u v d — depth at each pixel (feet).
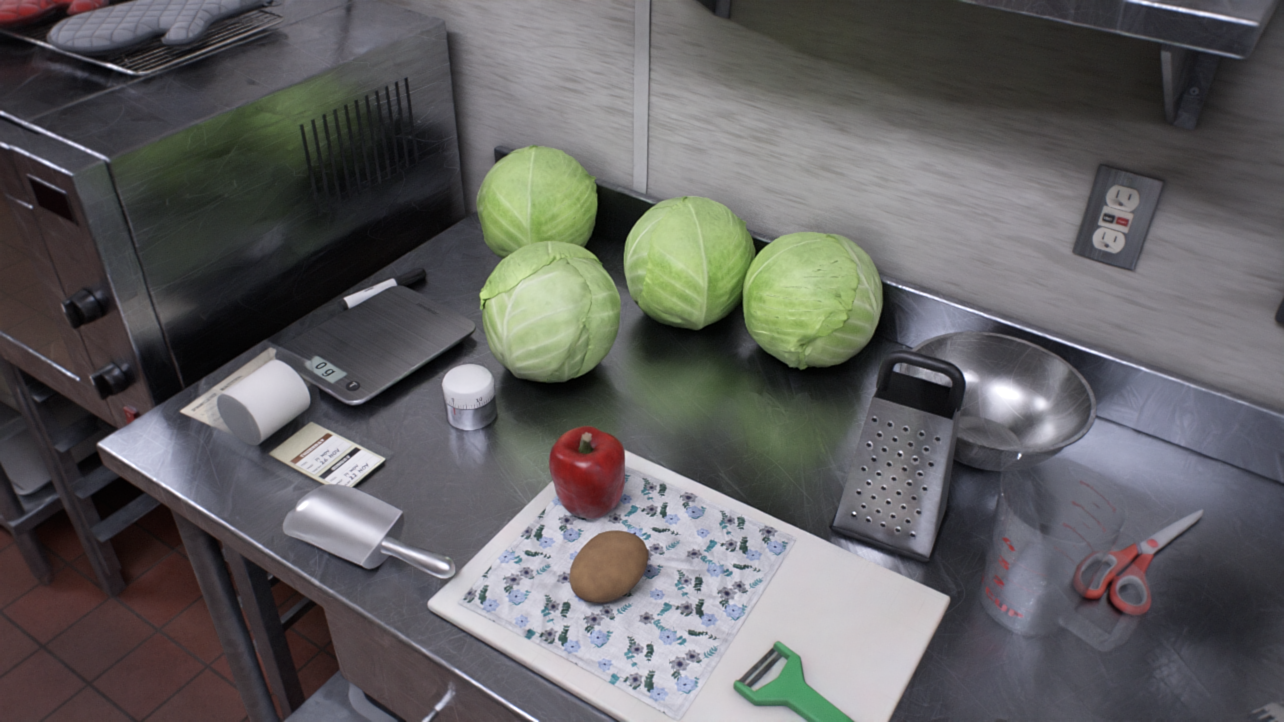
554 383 4.371
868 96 4.172
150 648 6.799
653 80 4.730
